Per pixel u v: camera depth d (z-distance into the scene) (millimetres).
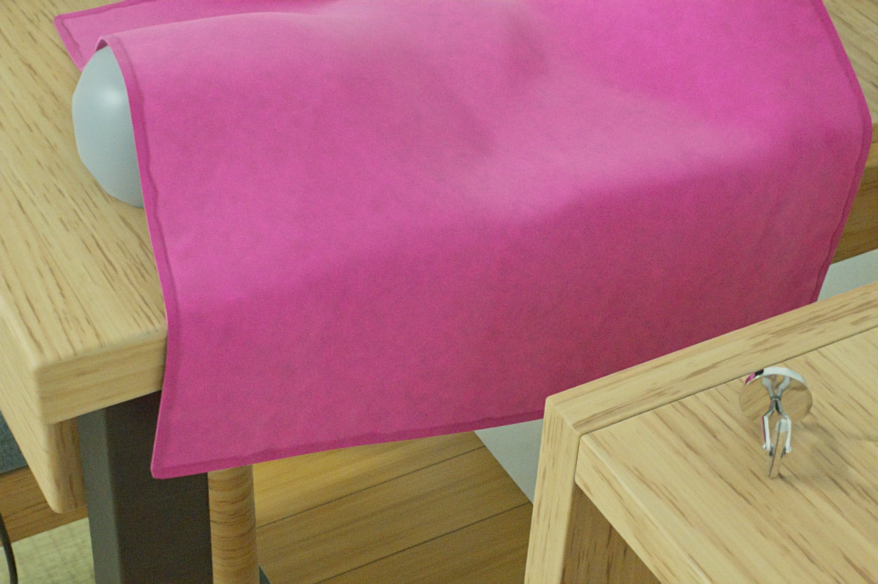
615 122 523
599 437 413
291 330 454
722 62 531
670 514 394
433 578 1324
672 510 395
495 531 1367
